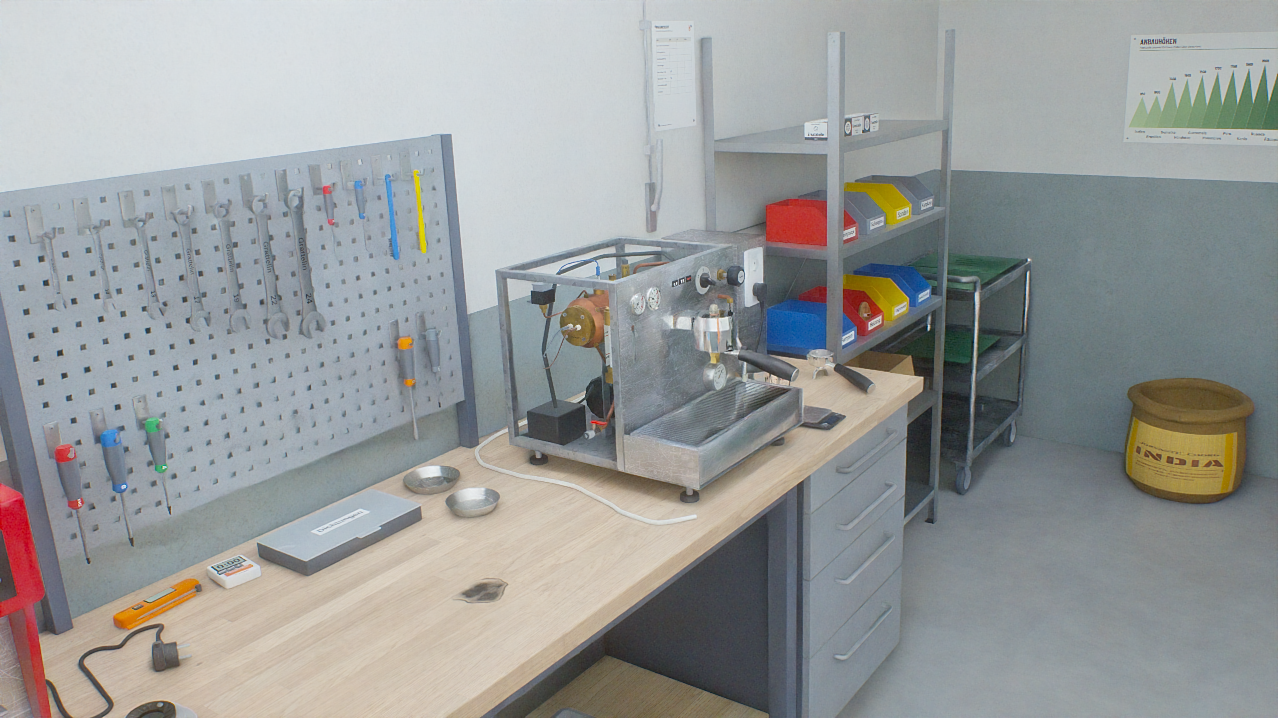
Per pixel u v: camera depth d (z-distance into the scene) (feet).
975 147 15.147
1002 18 14.473
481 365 8.241
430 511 6.962
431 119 7.486
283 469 6.677
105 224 5.672
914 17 14.276
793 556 7.952
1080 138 14.276
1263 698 9.344
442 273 7.773
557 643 5.396
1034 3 14.178
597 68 8.918
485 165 7.987
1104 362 14.841
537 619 5.576
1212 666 9.867
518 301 8.495
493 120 7.993
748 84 10.956
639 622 9.302
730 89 10.682
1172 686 9.601
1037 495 13.761
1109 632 10.533
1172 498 13.345
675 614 9.025
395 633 5.494
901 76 14.167
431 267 7.489
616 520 6.713
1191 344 14.101
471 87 7.761
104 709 4.915
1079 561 11.988
